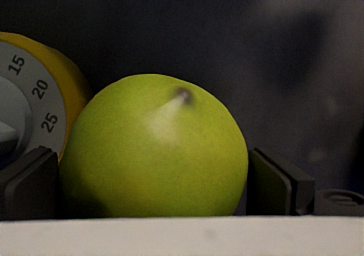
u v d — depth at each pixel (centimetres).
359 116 15.6
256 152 11.9
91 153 9.7
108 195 9.4
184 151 9.6
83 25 16.0
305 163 15.8
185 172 9.5
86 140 10.0
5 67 13.2
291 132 15.8
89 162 9.6
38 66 13.1
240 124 15.9
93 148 9.7
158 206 9.3
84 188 9.8
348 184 15.8
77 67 15.6
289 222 5.3
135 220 5.3
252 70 15.7
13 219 8.4
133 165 9.2
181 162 9.5
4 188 8.3
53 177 11.5
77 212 10.4
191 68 15.8
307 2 15.4
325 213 7.2
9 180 8.6
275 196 9.6
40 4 16.0
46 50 13.6
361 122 15.6
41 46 13.6
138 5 15.8
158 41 15.8
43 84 13.1
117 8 15.8
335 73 15.5
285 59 15.6
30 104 13.2
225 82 15.8
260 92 15.7
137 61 15.9
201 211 9.8
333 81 15.5
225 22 15.6
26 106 13.0
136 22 15.8
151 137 9.4
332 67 15.5
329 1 15.4
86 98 14.4
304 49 15.5
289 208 8.9
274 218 5.5
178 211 9.5
